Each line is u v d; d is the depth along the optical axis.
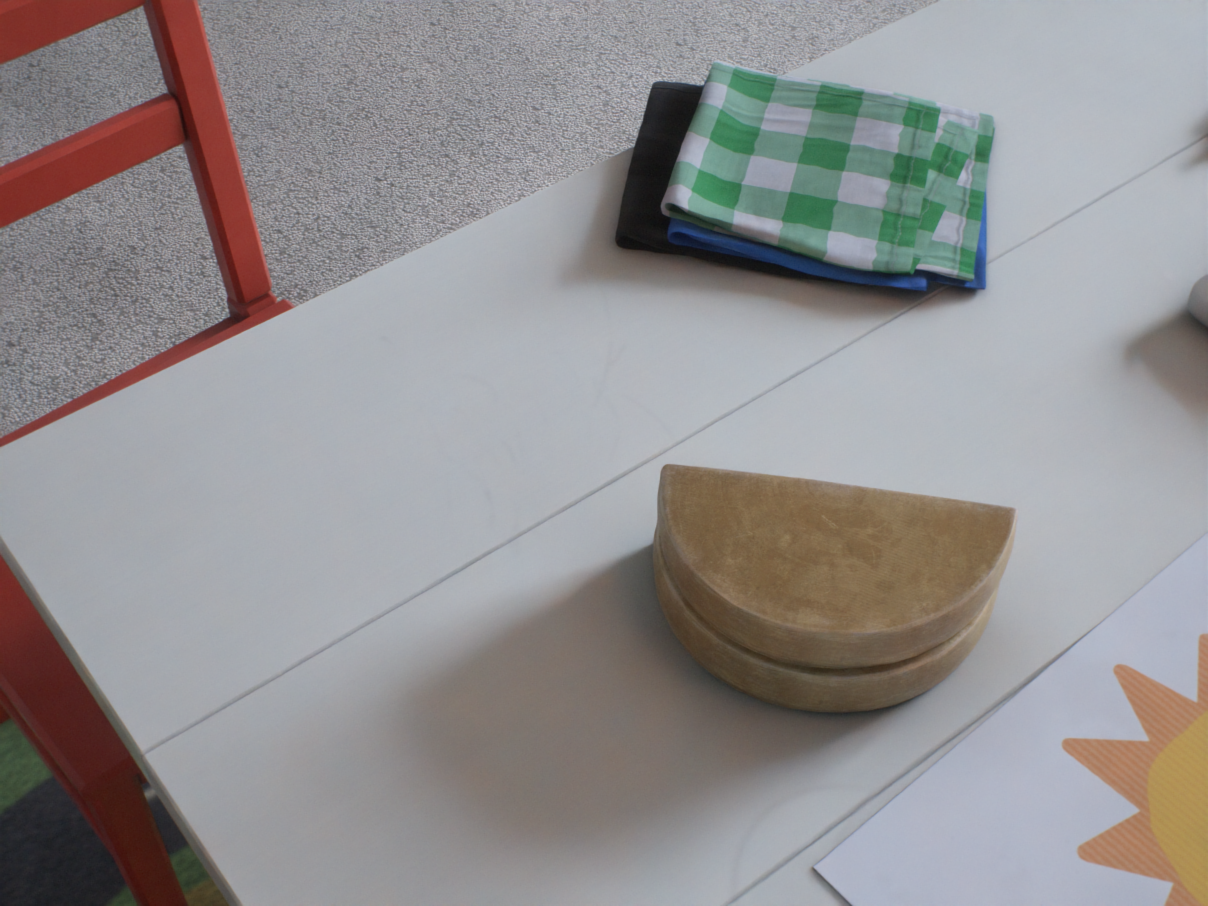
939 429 0.705
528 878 0.561
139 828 0.897
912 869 0.563
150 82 1.722
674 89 0.865
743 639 0.591
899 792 0.585
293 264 1.527
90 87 1.715
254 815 0.577
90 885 1.094
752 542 0.594
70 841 1.116
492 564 0.654
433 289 0.765
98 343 1.454
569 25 1.798
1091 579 0.650
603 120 1.680
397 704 0.609
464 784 0.586
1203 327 0.750
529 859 0.566
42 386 1.418
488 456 0.694
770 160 0.811
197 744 0.597
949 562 0.584
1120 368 0.731
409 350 0.737
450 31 1.789
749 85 0.852
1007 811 0.579
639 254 0.782
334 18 1.805
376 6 1.821
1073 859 0.566
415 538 0.663
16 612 0.903
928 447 0.698
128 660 0.622
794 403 0.716
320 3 1.825
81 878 1.098
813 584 0.581
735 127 0.825
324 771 0.590
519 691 0.613
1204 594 0.644
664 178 0.812
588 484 0.683
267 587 0.646
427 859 0.566
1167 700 0.611
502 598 0.643
